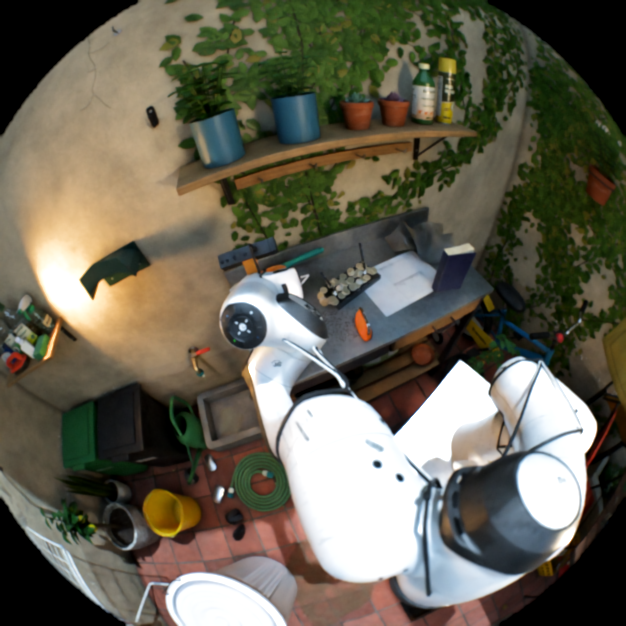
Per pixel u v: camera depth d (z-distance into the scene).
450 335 1.624
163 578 0.811
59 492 0.687
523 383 0.302
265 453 1.310
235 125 0.437
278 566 0.878
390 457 0.177
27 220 0.395
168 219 0.658
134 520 0.858
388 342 0.750
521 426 0.266
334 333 0.788
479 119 0.705
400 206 0.959
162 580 0.799
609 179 0.421
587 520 0.481
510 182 1.037
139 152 0.477
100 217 0.543
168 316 0.929
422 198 0.963
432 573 0.107
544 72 0.394
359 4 0.311
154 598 0.679
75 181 0.429
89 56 0.178
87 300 0.701
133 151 0.467
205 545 0.993
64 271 0.582
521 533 0.073
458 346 1.567
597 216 0.596
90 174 0.443
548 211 0.879
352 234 0.964
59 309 0.655
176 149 0.520
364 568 0.112
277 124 0.483
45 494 0.569
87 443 0.885
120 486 1.093
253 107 0.512
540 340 1.209
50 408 0.942
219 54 0.369
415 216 1.006
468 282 0.845
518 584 0.505
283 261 0.941
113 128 0.393
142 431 0.943
